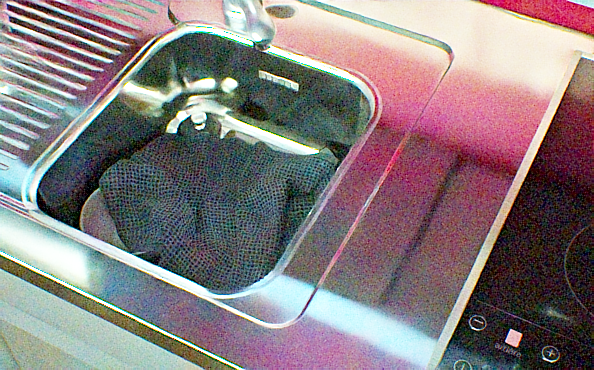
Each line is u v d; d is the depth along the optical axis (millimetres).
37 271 876
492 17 1114
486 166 953
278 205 1075
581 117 992
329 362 803
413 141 979
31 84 1064
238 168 1156
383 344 814
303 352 810
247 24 889
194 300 849
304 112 1140
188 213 1055
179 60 1154
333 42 1096
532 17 1108
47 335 1089
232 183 1130
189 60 1160
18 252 890
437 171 950
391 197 927
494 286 849
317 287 859
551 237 885
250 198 1106
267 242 1052
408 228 901
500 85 1034
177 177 1138
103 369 1067
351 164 965
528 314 828
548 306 833
